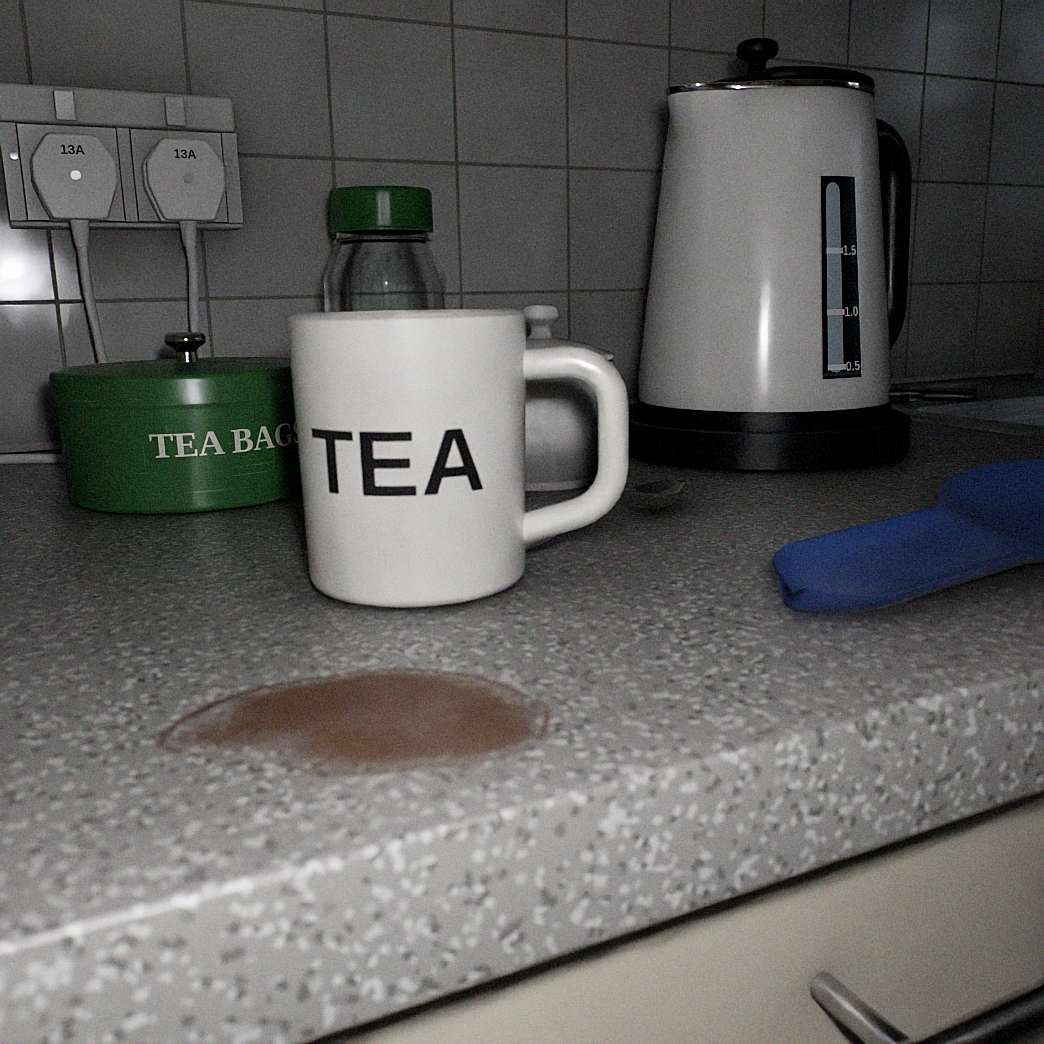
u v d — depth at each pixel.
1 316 0.686
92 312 0.666
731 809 0.236
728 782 0.234
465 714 0.255
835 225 0.568
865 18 0.957
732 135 0.568
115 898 0.181
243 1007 0.190
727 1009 0.306
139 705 0.266
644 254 0.899
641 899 0.229
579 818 0.216
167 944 0.181
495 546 0.346
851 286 0.577
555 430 0.513
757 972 0.308
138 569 0.398
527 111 0.825
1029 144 1.084
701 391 0.593
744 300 0.575
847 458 0.577
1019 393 0.934
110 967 0.177
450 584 0.339
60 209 0.636
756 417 0.581
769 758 0.238
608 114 0.858
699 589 0.358
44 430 0.712
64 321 0.704
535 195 0.842
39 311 0.696
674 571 0.381
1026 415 0.936
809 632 0.312
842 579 0.343
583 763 0.229
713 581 0.367
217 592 0.366
